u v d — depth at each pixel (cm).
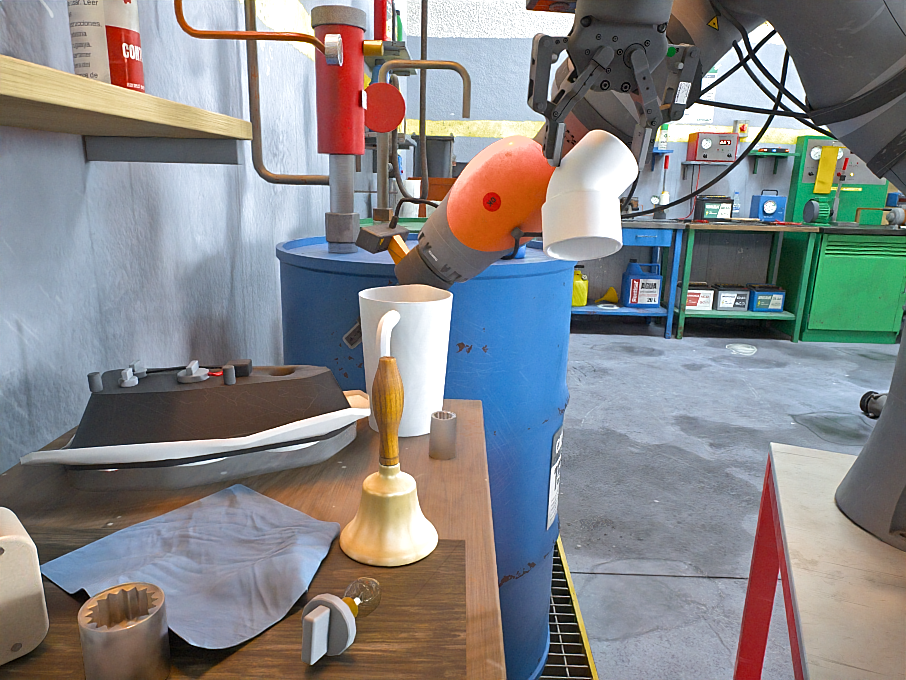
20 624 39.4
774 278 541.8
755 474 265.9
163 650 38.2
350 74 115.8
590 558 203.5
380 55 118.0
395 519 51.2
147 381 66.7
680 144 516.8
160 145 77.6
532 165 76.7
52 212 72.5
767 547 103.7
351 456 70.6
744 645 108.7
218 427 62.9
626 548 209.6
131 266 90.3
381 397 50.1
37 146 69.6
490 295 102.4
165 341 101.5
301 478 65.2
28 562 39.0
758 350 467.4
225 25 123.0
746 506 239.1
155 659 37.6
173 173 102.6
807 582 66.9
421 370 74.0
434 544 53.0
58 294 74.0
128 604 39.5
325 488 63.2
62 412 75.4
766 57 499.7
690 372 408.3
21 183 67.3
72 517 56.8
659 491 249.1
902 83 64.4
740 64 74.8
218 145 77.5
